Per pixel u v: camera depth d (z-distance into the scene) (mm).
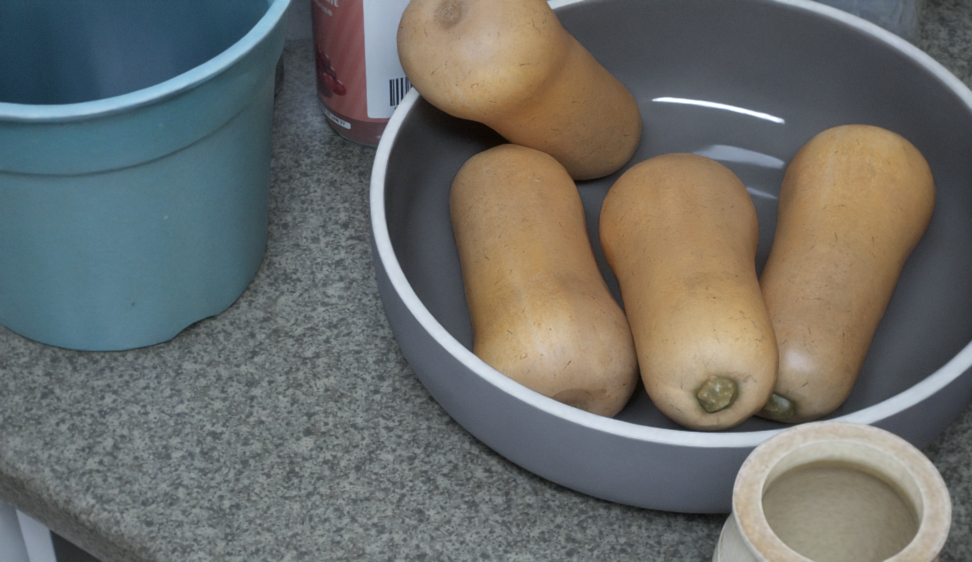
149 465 860
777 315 840
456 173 935
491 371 802
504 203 875
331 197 951
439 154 926
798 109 959
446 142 928
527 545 838
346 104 944
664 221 841
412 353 841
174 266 860
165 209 830
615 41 950
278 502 849
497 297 844
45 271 850
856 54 930
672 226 837
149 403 879
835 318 838
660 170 860
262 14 868
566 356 818
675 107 967
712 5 939
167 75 941
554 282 839
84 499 851
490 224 870
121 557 854
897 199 872
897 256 868
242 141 838
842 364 834
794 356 829
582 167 918
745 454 787
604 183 945
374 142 960
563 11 929
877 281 855
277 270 924
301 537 839
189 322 894
